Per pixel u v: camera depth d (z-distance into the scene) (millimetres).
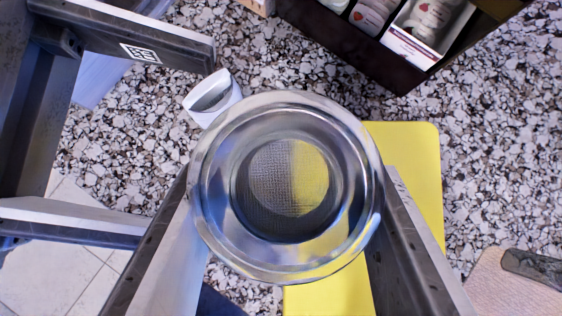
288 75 528
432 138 474
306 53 533
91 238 99
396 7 455
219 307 1188
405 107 523
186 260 73
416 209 73
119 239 101
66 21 102
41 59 119
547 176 512
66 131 513
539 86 530
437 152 472
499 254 493
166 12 539
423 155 471
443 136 518
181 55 113
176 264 66
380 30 450
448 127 520
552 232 502
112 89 522
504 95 527
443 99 526
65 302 1345
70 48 112
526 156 516
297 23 519
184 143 513
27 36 104
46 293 1349
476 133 519
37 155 122
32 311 1340
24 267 1361
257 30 537
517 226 502
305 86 526
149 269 59
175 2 541
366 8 438
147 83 524
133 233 102
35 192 126
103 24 103
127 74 525
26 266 1361
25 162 116
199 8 540
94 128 514
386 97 525
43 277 1357
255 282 488
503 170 513
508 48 530
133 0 516
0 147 110
